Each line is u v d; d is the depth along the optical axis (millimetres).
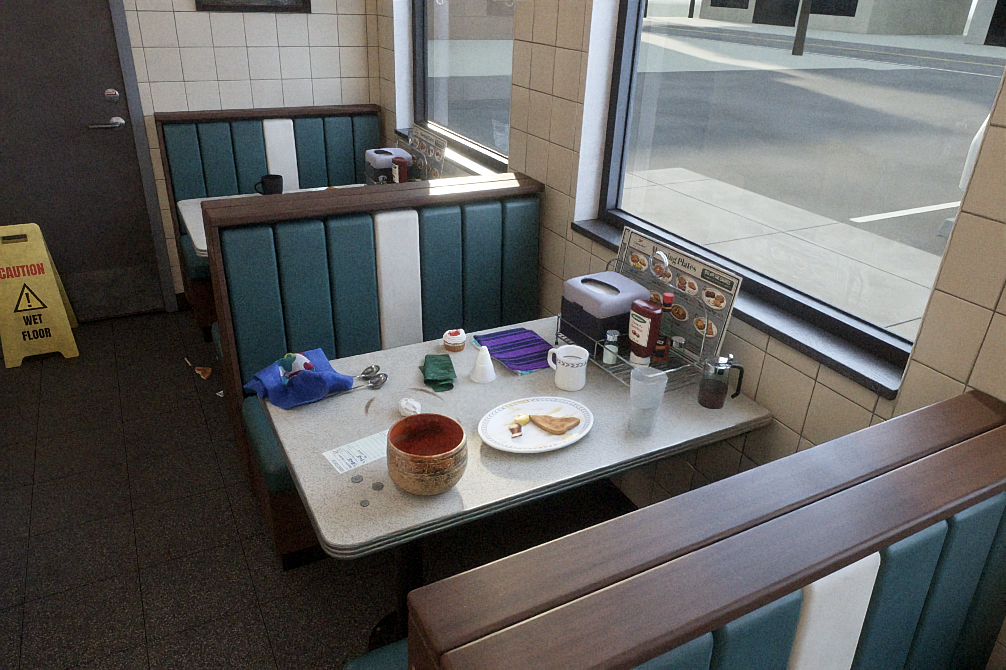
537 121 2547
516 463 1549
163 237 3701
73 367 3310
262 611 2097
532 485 1483
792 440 1768
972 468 1087
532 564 872
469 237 2457
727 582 858
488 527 2456
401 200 2279
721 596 838
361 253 2292
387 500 1423
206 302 3465
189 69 3448
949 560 1104
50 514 2427
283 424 1646
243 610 2099
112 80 3328
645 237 2016
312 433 1619
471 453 1575
